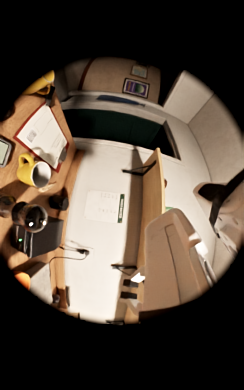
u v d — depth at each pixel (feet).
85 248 1.496
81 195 1.821
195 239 0.167
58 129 1.027
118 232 1.727
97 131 5.071
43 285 0.517
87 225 1.665
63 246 1.338
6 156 0.344
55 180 1.329
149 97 4.203
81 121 4.204
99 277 1.334
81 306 0.918
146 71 3.121
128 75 3.299
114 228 1.739
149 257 0.260
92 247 1.543
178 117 4.043
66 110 3.262
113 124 4.432
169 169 2.459
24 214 0.308
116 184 2.025
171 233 0.278
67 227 1.571
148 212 1.552
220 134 2.079
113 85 3.710
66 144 1.420
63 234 1.415
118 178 2.077
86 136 5.524
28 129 0.510
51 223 0.779
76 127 4.642
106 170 2.086
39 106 0.499
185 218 0.237
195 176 2.669
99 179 1.993
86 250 1.484
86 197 1.828
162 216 0.370
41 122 0.645
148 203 1.619
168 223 0.323
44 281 0.568
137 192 2.054
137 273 0.251
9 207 0.314
